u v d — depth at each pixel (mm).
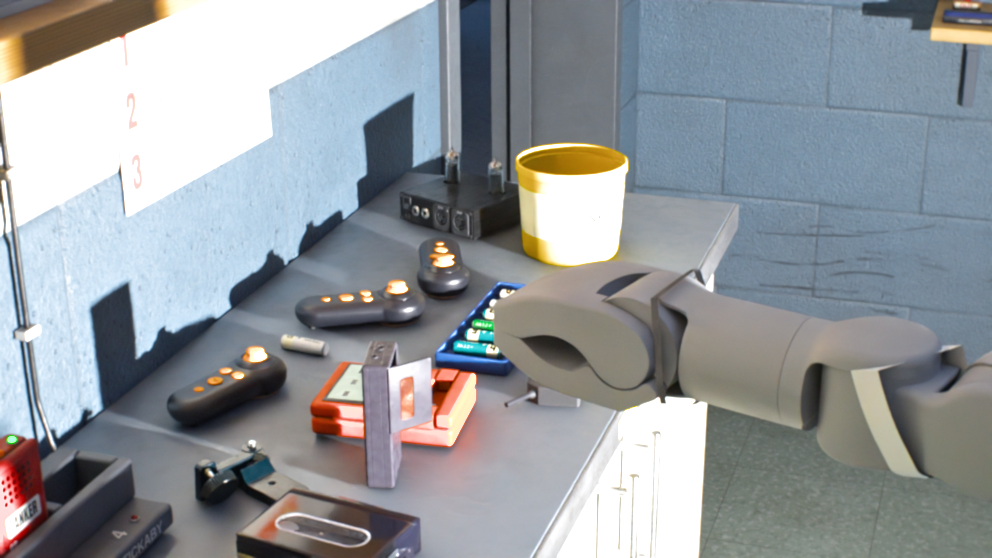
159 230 1473
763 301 3489
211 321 1598
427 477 1284
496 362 1465
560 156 1812
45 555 1088
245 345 1542
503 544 1183
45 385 1312
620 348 899
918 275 3349
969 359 3381
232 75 1573
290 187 1745
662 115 3405
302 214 1785
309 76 1760
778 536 2907
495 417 1388
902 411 816
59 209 1308
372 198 1988
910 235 3322
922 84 3196
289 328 1582
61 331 1327
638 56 3374
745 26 3273
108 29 858
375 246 1810
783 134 3332
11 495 1064
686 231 1851
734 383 869
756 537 2905
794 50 3258
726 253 3476
